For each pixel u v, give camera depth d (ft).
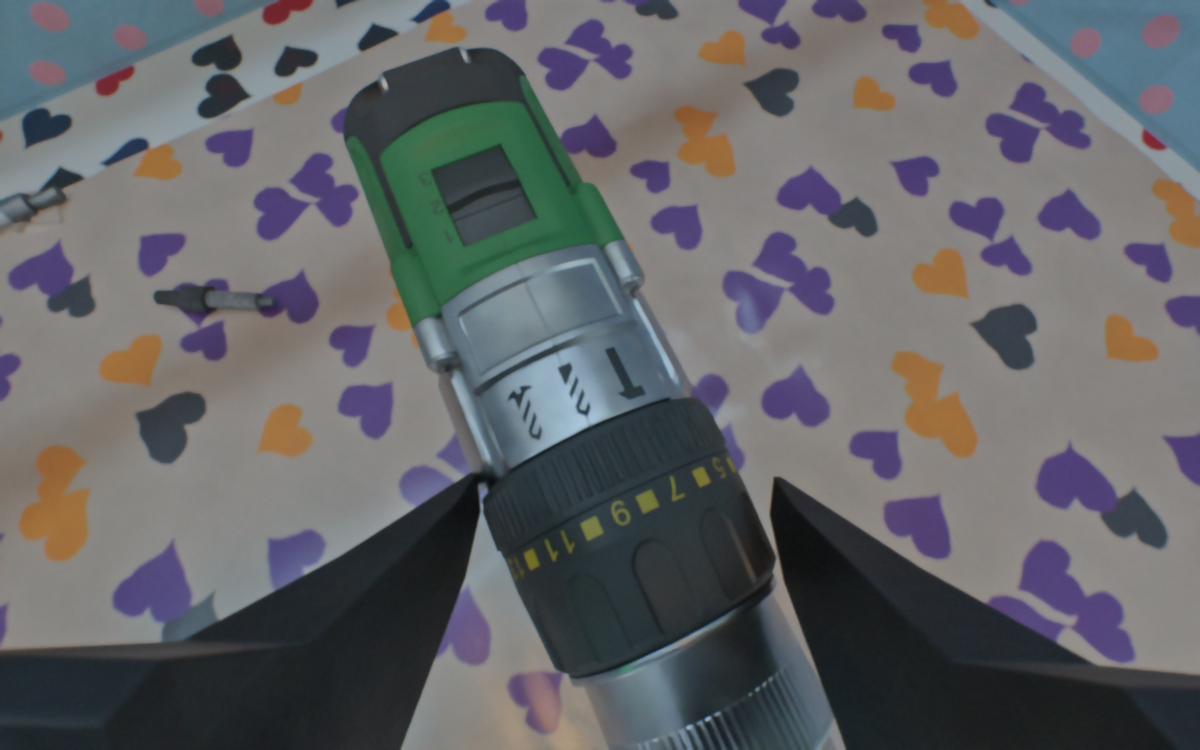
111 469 1.091
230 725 0.189
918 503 1.044
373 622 0.270
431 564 0.327
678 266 1.216
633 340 0.387
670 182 1.285
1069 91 1.346
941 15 1.441
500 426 0.368
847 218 1.243
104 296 1.213
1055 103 1.336
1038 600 0.987
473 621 0.989
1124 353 1.135
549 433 0.353
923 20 1.436
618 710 0.338
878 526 1.034
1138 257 1.205
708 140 1.325
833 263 1.210
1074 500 1.043
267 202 1.289
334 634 0.241
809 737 0.324
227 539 1.045
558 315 0.367
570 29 1.444
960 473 1.062
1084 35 1.324
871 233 1.232
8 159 1.345
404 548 0.300
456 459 1.083
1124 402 1.102
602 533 0.332
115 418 1.122
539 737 0.934
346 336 1.177
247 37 1.460
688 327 1.162
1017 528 1.028
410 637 0.307
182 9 1.400
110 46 1.380
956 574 1.004
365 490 1.066
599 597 0.331
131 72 1.428
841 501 1.048
